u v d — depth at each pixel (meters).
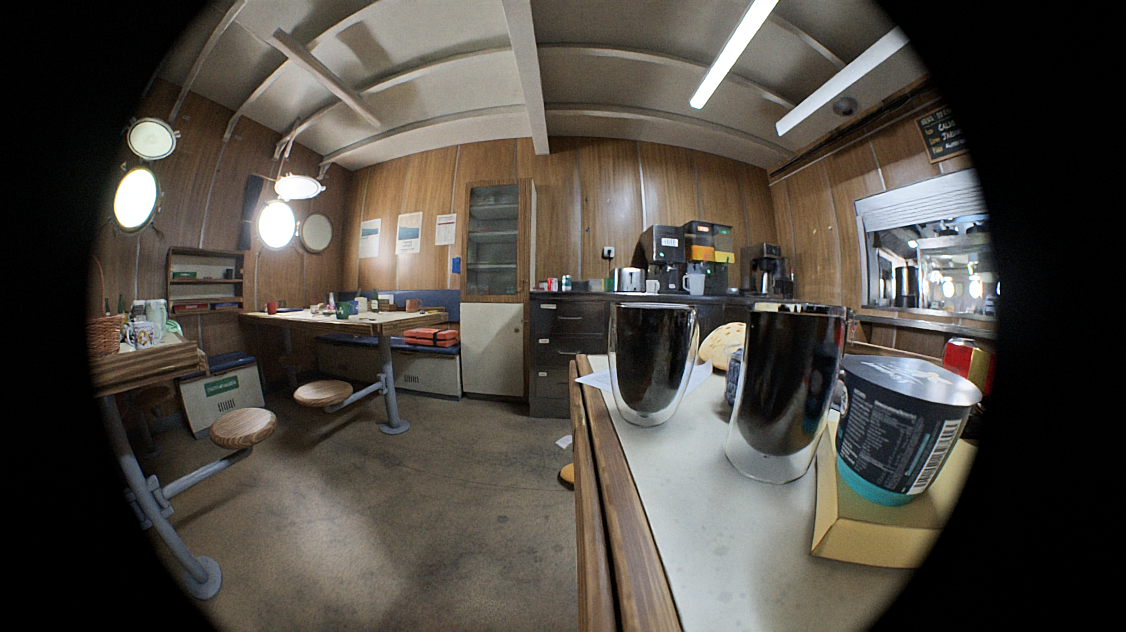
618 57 1.063
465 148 2.196
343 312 1.056
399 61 0.972
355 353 2.000
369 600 0.298
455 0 0.601
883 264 1.041
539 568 0.558
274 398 1.331
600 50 0.933
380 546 0.530
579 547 0.117
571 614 0.373
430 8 0.618
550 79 1.343
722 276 1.800
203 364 0.219
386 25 0.642
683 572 0.063
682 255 1.747
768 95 0.850
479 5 0.665
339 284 2.409
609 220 2.139
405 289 2.333
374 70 0.977
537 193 2.174
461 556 0.580
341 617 0.192
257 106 0.694
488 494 0.935
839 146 0.827
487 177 2.199
